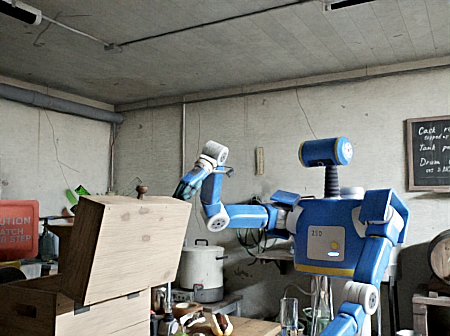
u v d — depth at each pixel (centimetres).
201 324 149.1
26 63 313.0
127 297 103.0
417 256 299.3
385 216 150.0
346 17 235.9
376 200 156.2
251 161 368.1
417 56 300.2
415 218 301.8
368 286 139.8
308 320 259.8
